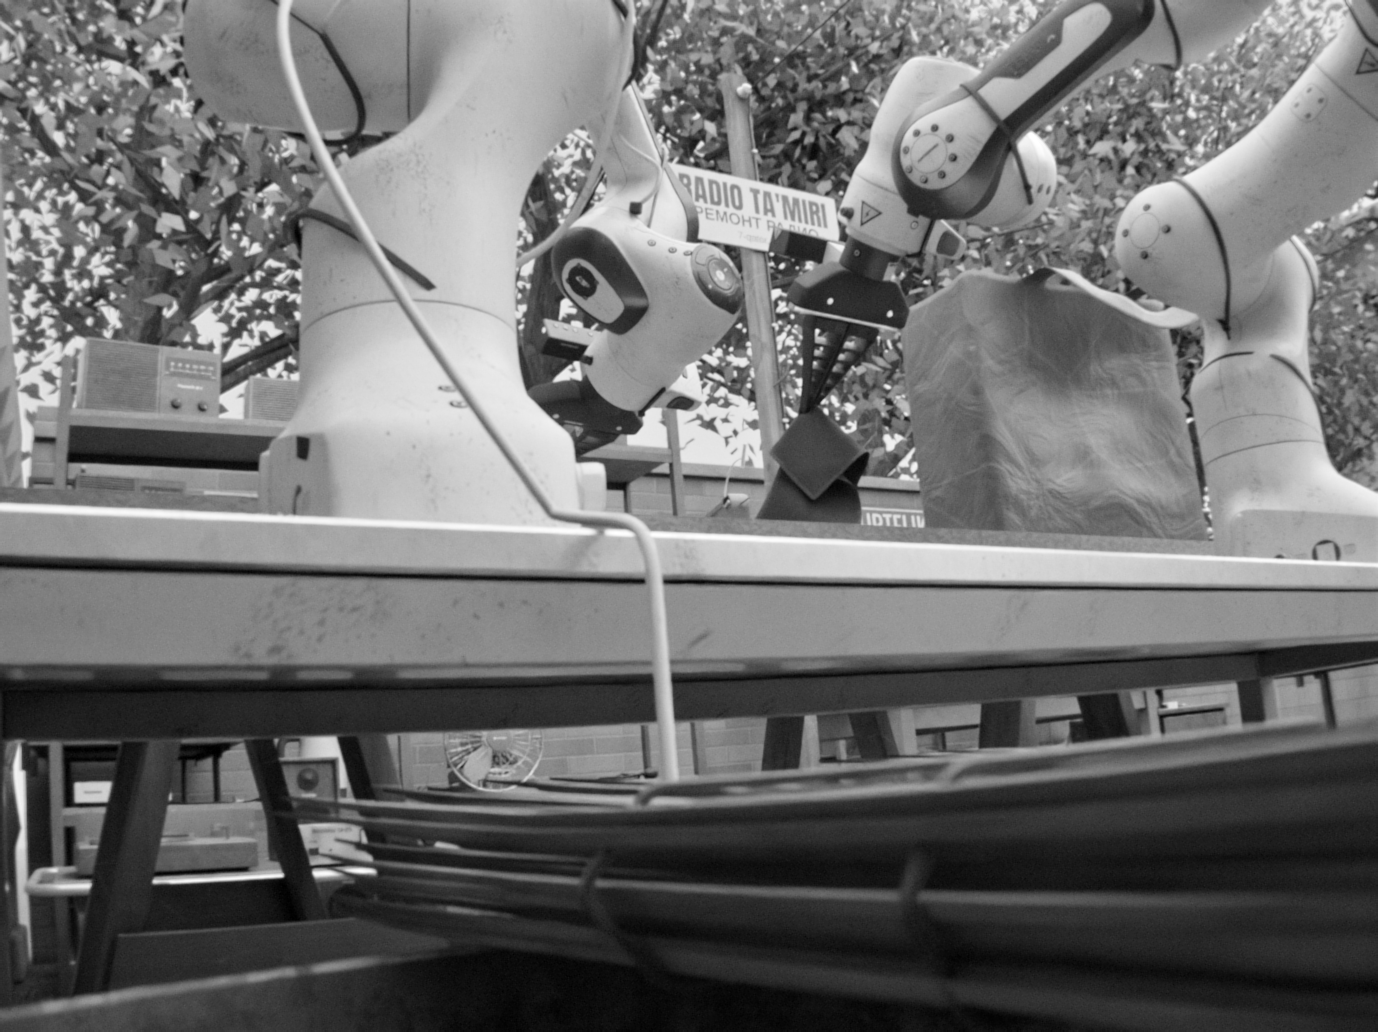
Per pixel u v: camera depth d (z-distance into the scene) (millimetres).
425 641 346
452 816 260
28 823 3683
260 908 1159
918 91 979
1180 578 543
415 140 538
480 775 2752
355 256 524
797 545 424
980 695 939
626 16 595
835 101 9078
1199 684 1108
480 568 359
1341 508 854
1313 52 11280
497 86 558
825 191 8738
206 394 3016
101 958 695
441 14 560
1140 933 130
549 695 745
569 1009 316
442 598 352
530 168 594
